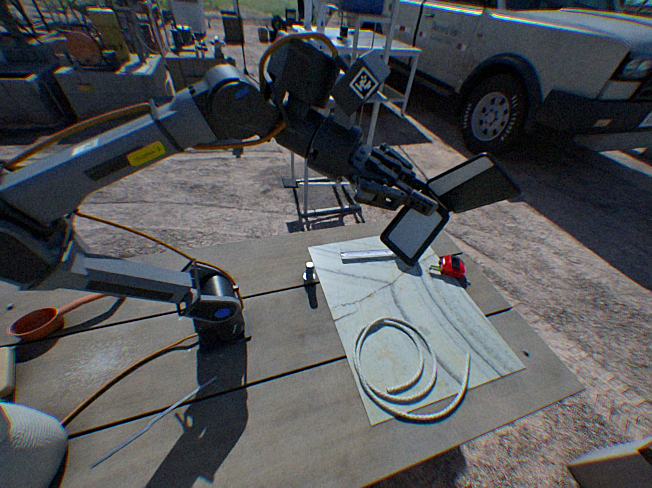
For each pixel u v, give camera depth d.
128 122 0.281
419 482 0.963
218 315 0.473
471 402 0.518
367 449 0.452
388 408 0.491
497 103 2.729
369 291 0.685
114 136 0.266
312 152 0.345
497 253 1.871
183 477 0.409
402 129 3.382
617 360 1.367
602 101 2.012
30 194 0.255
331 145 0.315
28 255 0.272
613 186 2.745
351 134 0.317
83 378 0.493
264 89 0.306
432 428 0.482
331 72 0.299
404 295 0.685
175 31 2.725
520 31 2.321
